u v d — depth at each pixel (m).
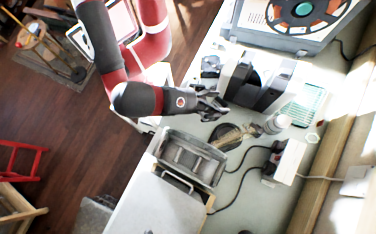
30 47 1.895
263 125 0.694
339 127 0.572
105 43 0.474
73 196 1.827
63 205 1.831
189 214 0.379
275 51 0.769
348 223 0.418
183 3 2.133
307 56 0.726
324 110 0.656
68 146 2.023
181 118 0.805
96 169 1.840
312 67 0.709
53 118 2.207
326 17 0.500
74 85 2.256
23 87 2.536
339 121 0.586
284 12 0.542
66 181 1.901
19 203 1.756
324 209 0.505
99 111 2.037
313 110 0.665
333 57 0.698
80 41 0.643
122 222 0.414
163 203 0.400
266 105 0.627
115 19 0.637
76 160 1.939
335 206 0.474
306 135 0.648
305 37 0.653
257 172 0.662
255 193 0.645
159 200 0.404
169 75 1.182
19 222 1.655
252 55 0.574
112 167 1.796
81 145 1.976
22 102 2.452
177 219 0.382
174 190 0.403
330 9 0.482
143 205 0.410
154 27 0.631
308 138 0.646
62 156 2.007
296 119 0.635
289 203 0.609
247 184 0.660
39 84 2.457
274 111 0.634
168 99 0.402
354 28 0.706
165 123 0.820
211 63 0.783
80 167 1.900
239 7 0.673
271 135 0.683
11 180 1.667
